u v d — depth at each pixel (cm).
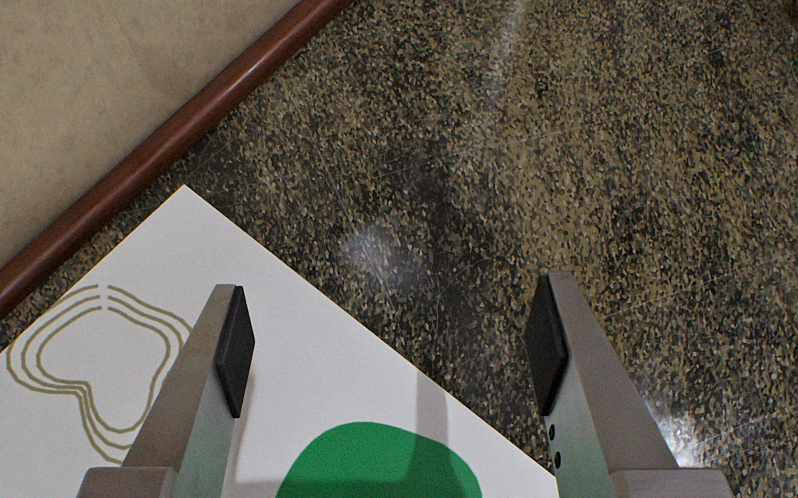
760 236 28.4
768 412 26.4
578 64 31.0
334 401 26.7
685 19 31.5
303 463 26.0
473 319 27.8
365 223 29.1
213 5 27.5
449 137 30.1
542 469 25.7
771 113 30.0
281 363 27.1
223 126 30.6
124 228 29.3
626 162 29.6
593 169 29.5
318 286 28.3
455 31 31.7
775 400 26.5
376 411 26.5
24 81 23.2
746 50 31.0
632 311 27.7
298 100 30.9
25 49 22.4
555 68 31.0
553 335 13.4
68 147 26.6
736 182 29.1
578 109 30.3
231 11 28.5
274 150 30.2
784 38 31.1
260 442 26.3
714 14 31.5
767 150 29.5
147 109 28.6
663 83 30.6
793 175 29.2
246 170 30.0
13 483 26.1
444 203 29.2
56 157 26.5
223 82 30.0
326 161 30.0
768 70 30.6
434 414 26.4
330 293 28.2
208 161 30.1
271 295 28.0
